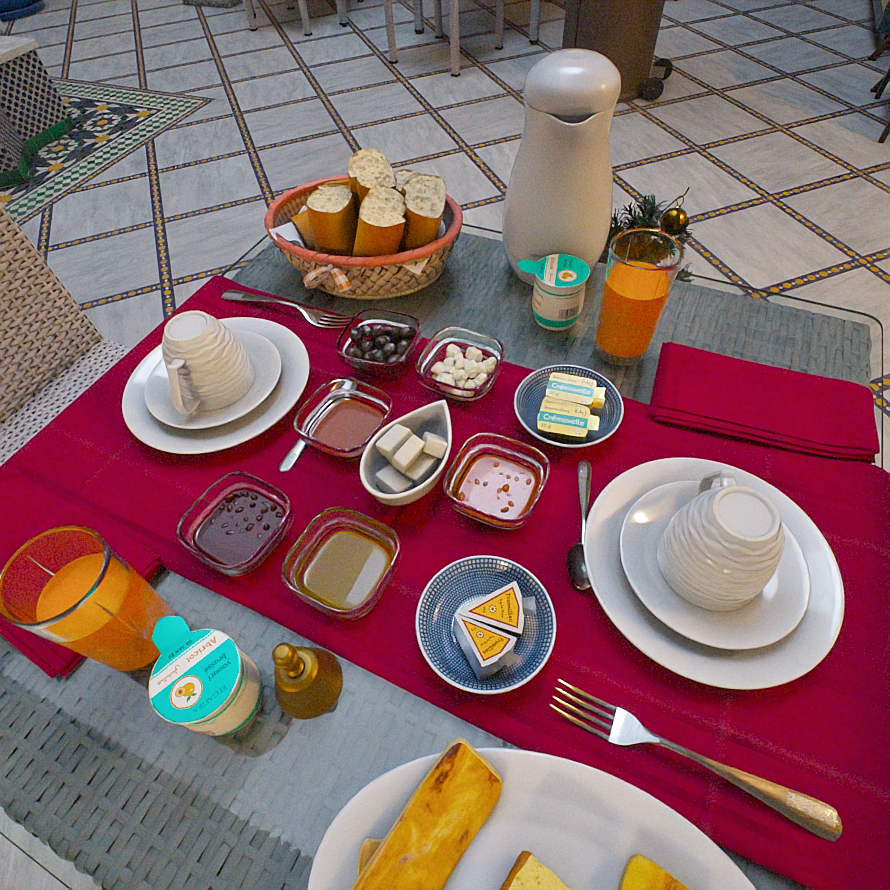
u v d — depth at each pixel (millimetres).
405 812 351
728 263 1914
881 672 407
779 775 376
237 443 550
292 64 3263
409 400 601
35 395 1064
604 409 565
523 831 359
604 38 2531
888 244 1940
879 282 1817
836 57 2971
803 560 442
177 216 2276
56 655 443
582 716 402
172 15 3998
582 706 409
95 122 2900
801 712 398
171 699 361
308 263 672
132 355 655
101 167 2580
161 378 609
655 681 417
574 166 581
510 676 410
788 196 2154
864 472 510
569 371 587
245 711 390
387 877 328
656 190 2222
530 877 318
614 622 425
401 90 2947
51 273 1020
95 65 3438
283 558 494
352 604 447
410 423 536
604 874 343
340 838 351
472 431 571
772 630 412
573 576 467
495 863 349
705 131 2511
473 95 2864
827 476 517
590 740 395
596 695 413
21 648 450
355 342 615
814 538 461
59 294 1044
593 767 384
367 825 357
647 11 2458
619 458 542
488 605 432
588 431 553
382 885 326
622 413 543
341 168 2456
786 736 390
